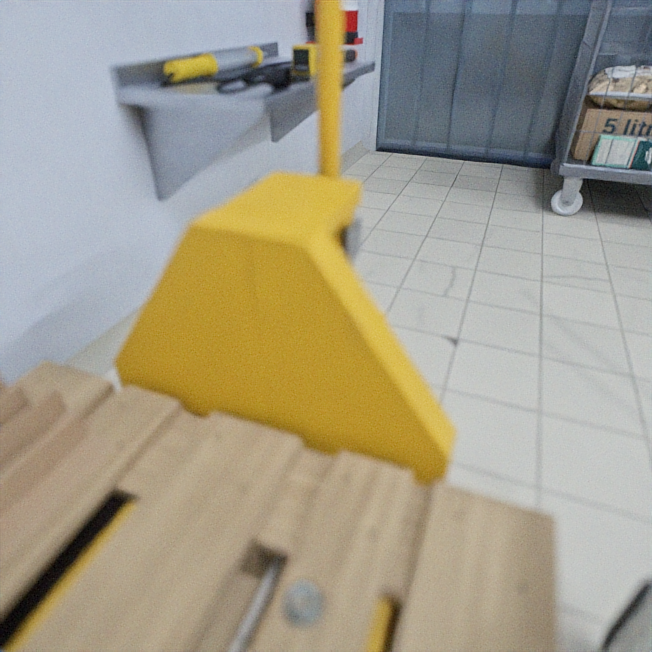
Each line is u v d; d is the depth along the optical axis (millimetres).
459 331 1108
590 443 830
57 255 864
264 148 1500
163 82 936
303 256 515
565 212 1697
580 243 1516
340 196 620
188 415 713
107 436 649
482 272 1350
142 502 565
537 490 749
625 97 1499
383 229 1599
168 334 669
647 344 1071
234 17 1213
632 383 961
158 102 886
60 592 535
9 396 653
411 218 1682
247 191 634
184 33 1054
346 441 652
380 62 2199
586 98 1733
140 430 659
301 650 437
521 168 2193
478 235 1563
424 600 474
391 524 543
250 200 606
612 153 1541
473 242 1518
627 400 920
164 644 441
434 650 438
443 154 2378
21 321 823
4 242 765
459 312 1176
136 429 660
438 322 1139
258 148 1464
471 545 522
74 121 839
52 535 529
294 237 513
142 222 1053
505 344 1067
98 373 972
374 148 2420
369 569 500
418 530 560
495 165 2231
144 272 1093
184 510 556
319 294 535
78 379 746
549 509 721
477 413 888
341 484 587
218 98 839
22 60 732
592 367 1002
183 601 472
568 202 1669
